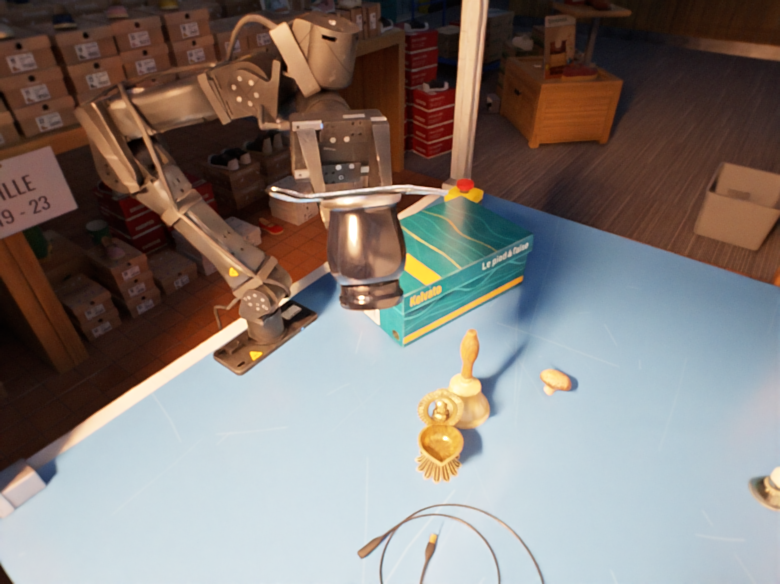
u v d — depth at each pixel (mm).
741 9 5266
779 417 767
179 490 672
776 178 2638
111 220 2417
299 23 535
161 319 2103
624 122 3891
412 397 796
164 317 2113
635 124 3858
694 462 706
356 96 3072
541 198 2931
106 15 1709
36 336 1740
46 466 700
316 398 794
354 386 814
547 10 6345
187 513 648
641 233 2633
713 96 4384
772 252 2497
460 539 622
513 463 705
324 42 538
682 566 598
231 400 791
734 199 2422
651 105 4199
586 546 616
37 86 1500
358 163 561
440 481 683
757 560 603
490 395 799
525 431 746
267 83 573
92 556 606
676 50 5641
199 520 641
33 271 1645
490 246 914
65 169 3227
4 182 1475
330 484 679
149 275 2092
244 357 849
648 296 995
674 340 898
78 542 619
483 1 1070
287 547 614
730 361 858
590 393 803
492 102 4002
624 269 1065
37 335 1732
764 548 614
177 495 667
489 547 611
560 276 1046
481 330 917
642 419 763
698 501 661
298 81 562
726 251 2503
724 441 733
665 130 3762
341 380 823
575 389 809
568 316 948
